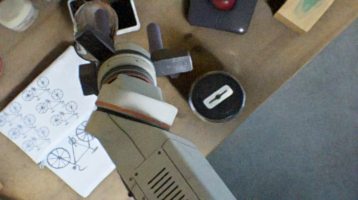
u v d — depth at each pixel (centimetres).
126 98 107.6
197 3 157.5
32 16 156.3
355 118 244.8
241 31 158.0
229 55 160.1
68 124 158.3
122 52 120.0
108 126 107.5
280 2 160.2
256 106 159.9
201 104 148.3
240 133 244.8
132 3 156.1
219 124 159.9
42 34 160.3
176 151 102.6
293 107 244.9
